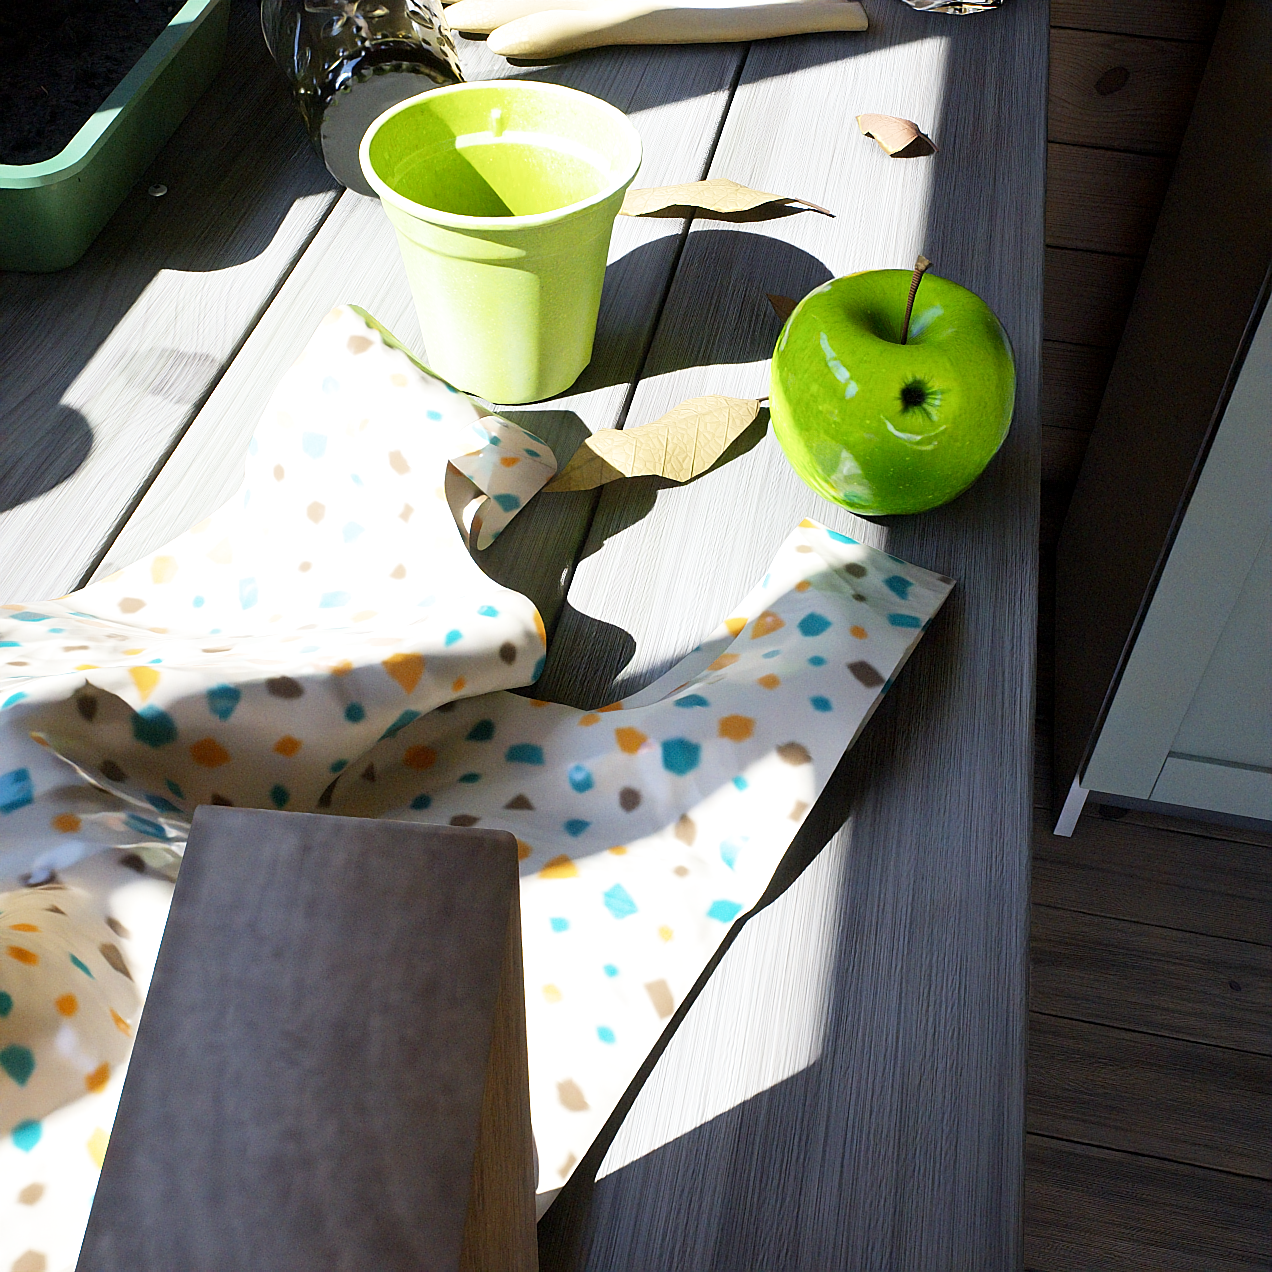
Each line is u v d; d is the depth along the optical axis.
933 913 0.398
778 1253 0.335
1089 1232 1.247
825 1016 0.376
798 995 0.380
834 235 0.630
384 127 0.512
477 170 0.547
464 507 0.451
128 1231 0.167
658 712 0.422
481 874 0.188
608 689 0.450
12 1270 0.321
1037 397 0.556
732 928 0.393
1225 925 1.460
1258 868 1.508
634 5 0.739
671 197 0.631
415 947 0.184
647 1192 0.343
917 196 0.654
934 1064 0.368
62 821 0.317
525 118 0.539
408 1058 0.177
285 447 0.461
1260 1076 1.349
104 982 0.344
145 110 0.622
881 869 0.407
